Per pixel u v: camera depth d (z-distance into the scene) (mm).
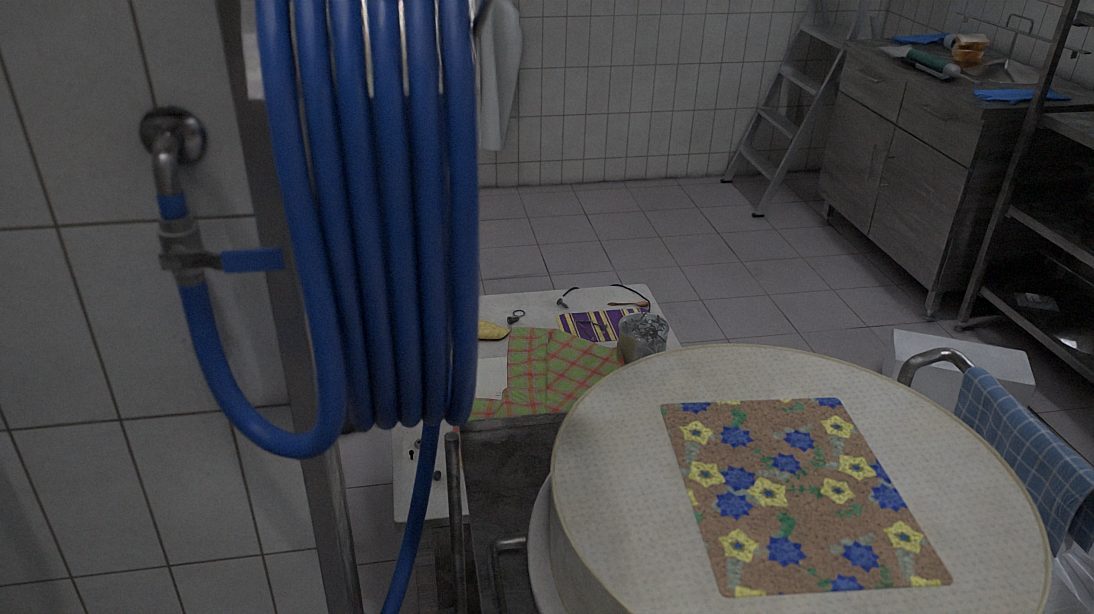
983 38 3333
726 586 883
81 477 974
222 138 793
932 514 982
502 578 1090
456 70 686
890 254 3449
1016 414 1266
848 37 3714
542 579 1043
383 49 675
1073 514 1163
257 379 944
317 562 1117
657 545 933
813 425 1118
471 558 1874
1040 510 1224
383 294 772
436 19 712
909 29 4072
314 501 1056
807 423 1122
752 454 1066
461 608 1546
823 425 1119
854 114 3640
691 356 1259
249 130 792
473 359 847
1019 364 2750
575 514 972
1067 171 3009
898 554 925
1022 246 3160
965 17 3346
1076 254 2670
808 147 4597
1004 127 2861
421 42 679
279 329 914
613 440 1088
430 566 1622
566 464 1046
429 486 1279
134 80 752
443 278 771
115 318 873
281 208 840
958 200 2991
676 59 4192
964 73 3184
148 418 946
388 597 1273
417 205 726
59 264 831
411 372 847
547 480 1197
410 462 1641
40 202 795
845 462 1056
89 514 1005
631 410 1143
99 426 941
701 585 886
